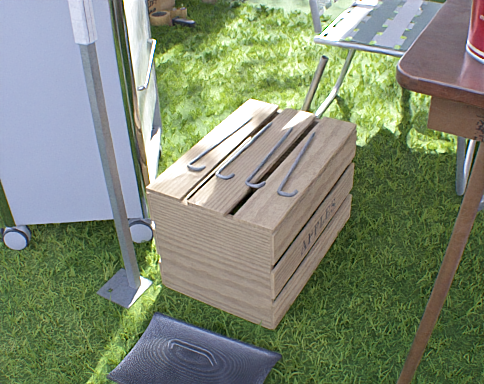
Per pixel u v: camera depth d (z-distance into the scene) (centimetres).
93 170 132.3
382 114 198.2
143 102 137.9
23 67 115.8
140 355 108.3
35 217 139.0
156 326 115.3
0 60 114.3
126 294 131.2
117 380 106.4
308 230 123.0
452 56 57.2
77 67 117.1
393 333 117.8
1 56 113.8
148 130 144.3
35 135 125.6
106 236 147.0
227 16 286.8
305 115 139.7
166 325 115.2
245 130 134.8
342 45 148.2
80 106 122.4
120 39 113.8
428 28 64.2
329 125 135.3
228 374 103.2
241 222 107.9
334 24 159.4
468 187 69.5
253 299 118.9
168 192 115.6
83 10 93.4
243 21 281.3
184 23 277.4
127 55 116.1
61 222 140.5
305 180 117.2
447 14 68.7
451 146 176.9
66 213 138.9
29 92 119.3
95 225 153.3
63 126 124.9
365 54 242.4
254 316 122.0
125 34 113.5
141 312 124.2
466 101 51.7
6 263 140.3
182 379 102.9
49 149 128.0
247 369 104.9
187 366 104.6
